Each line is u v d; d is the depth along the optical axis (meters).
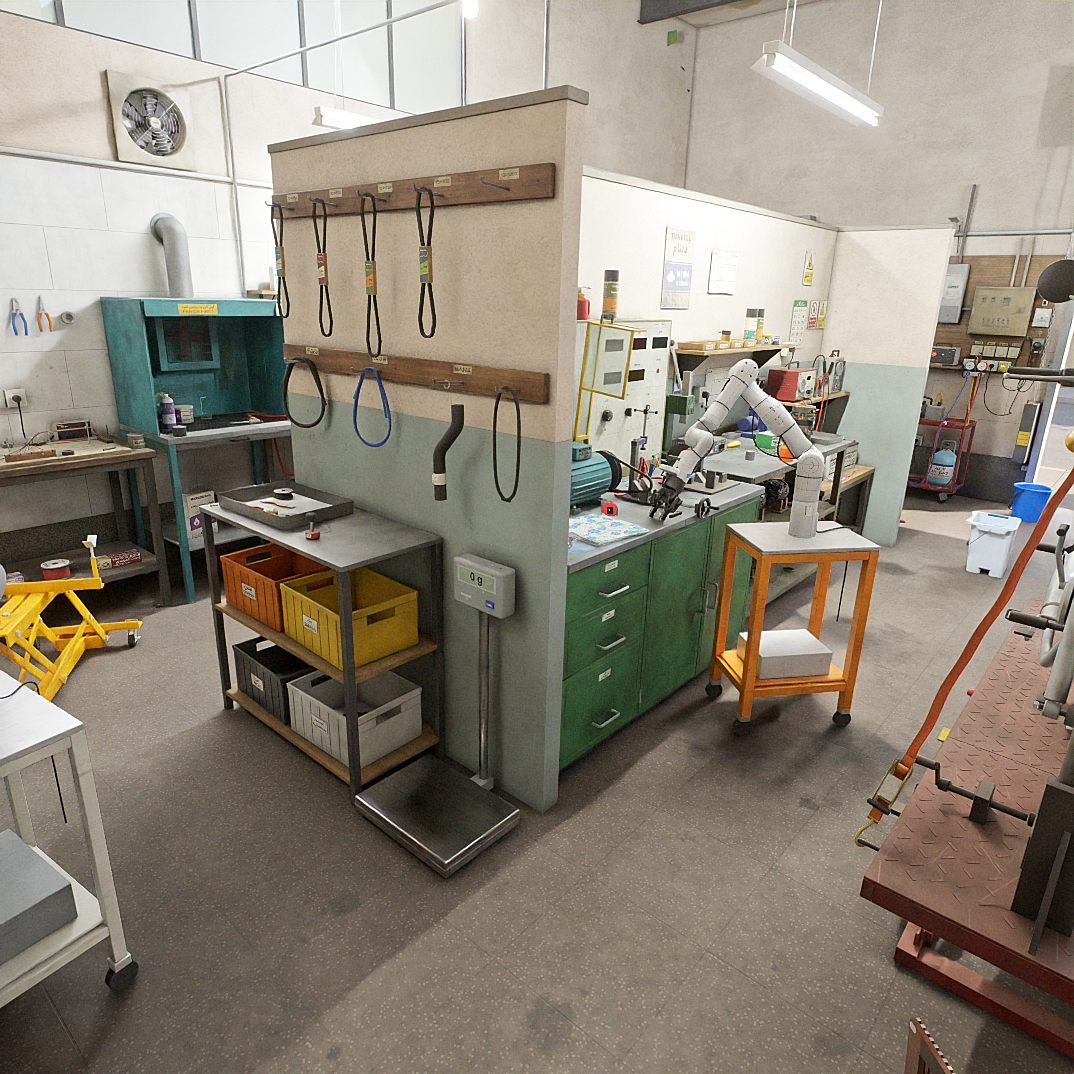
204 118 4.066
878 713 3.086
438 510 2.446
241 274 4.403
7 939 1.597
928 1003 1.812
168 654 3.412
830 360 4.945
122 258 3.905
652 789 2.570
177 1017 1.725
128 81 3.727
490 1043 1.686
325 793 2.504
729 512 3.055
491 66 5.477
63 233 3.682
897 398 4.949
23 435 3.746
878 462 5.120
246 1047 1.662
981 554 4.687
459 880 2.150
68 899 1.696
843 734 2.929
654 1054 1.671
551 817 2.419
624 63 6.589
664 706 3.094
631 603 2.613
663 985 1.839
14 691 1.680
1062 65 5.560
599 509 2.825
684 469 2.668
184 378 4.262
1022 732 2.073
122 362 3.845
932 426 6.676
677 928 2.007
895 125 6.361
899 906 1.501
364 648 2.386
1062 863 1.358
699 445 2.660
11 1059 1.622
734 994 1.821
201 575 4.349
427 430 2.394
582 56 6.171
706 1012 1.773
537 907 2.063
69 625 3.672
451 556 2.454
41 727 1.556
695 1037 1.712
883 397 5.006
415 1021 1.732
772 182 7.142
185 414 4.103
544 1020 1.742
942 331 6.442
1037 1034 1.727
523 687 2.360
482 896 2.095
